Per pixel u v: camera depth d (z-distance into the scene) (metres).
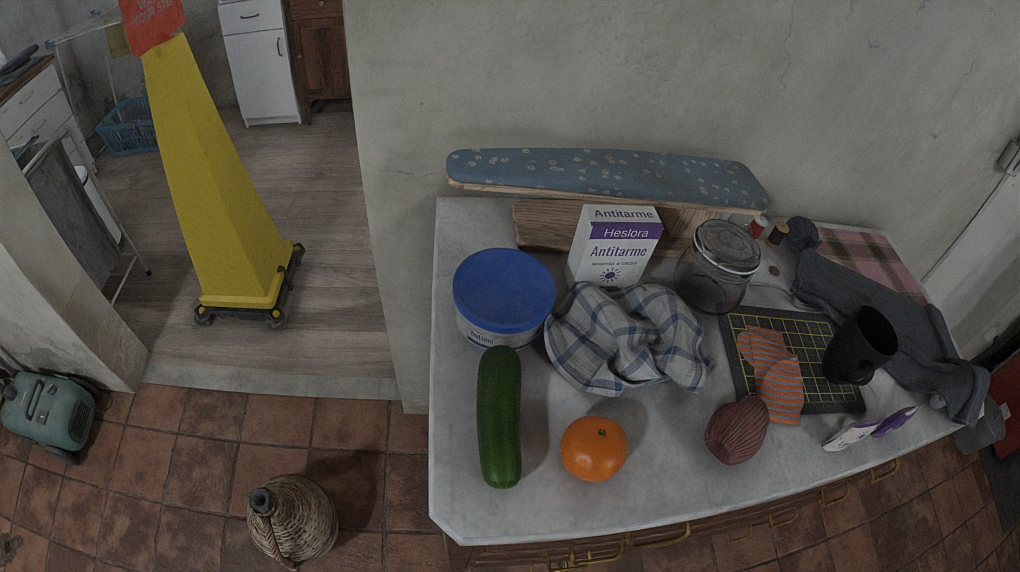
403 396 1.269
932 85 0.522
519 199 0.697
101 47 1.990
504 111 0.604
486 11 0.488
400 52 0.522
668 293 0.521
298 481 0.992
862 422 0.396
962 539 1.020
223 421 1.262
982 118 0.553
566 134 0.639
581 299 0.541
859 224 0.813
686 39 0.519
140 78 2.253
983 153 0.626
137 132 2.059
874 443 0.452
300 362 1.446
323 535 0.938
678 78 0.567
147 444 1.151
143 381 1.294
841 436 0.422
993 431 1.120
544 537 0.382
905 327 0.592
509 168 0.550
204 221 1.180
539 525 0.388
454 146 0.644
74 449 0.989
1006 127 0.556
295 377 1.406
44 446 0.975
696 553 1.125
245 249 1.284
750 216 0.742
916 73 0.511
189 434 1.212
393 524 1.139
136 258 1.502
